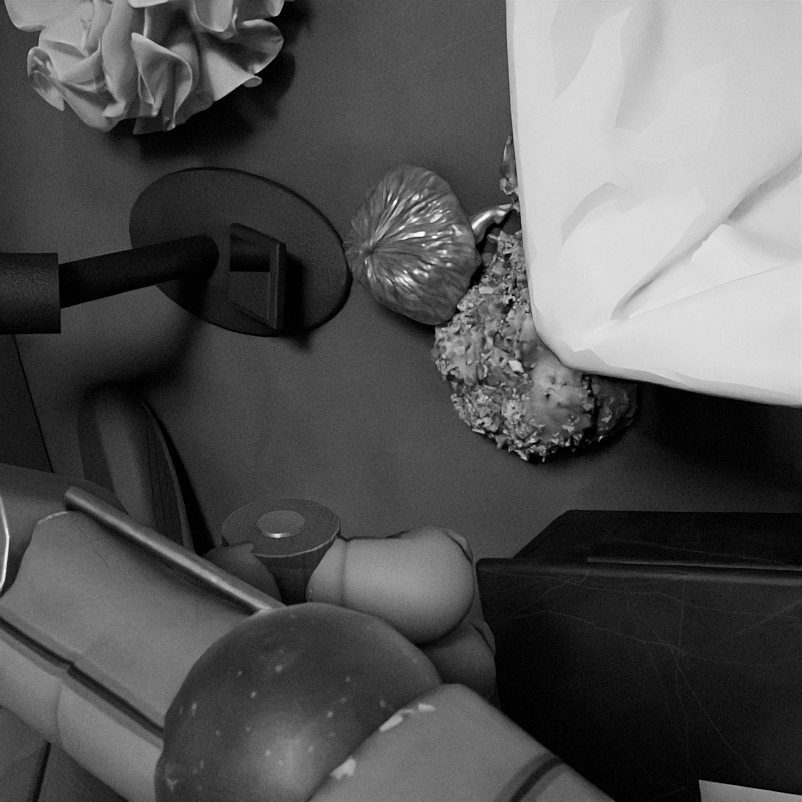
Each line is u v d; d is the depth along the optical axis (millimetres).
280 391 415
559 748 309
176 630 94
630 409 326
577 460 355
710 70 196
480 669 159
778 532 287
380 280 334
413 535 150
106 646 95
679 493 339
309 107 373
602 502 354
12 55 443
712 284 188
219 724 84
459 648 159
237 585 99
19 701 97
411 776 78
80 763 97
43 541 102
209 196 397
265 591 143
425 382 378
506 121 336
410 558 147
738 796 282
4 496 101
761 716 273
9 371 485
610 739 299
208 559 143
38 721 96
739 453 325
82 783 104
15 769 109
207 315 417
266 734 82
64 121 437
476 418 344
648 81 188
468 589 149
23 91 445
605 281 182
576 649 297
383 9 349
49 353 480
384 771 78
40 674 94
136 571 101
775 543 280
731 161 192
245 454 433
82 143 435
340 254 378
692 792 289
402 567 146
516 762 81
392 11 347
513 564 302
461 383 350
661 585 278
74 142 438
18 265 323
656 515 317
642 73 185
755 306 175
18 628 96
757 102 201
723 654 274
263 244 364
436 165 353
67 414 485
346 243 346
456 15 336
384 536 153
